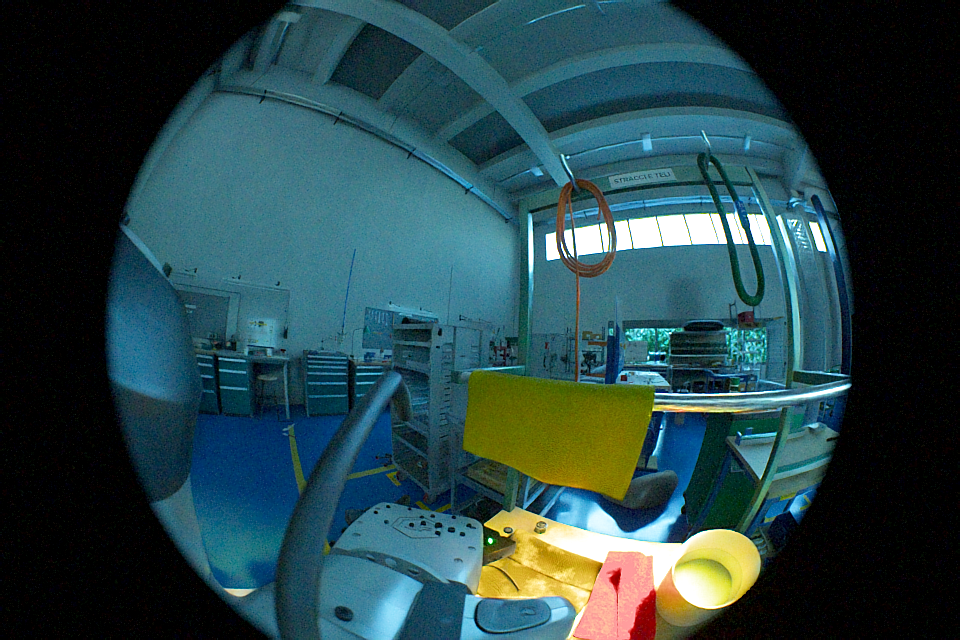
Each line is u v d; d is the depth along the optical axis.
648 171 0.369
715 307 3.732
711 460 0.611
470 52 2.017
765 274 2.279
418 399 1.848
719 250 3.536
